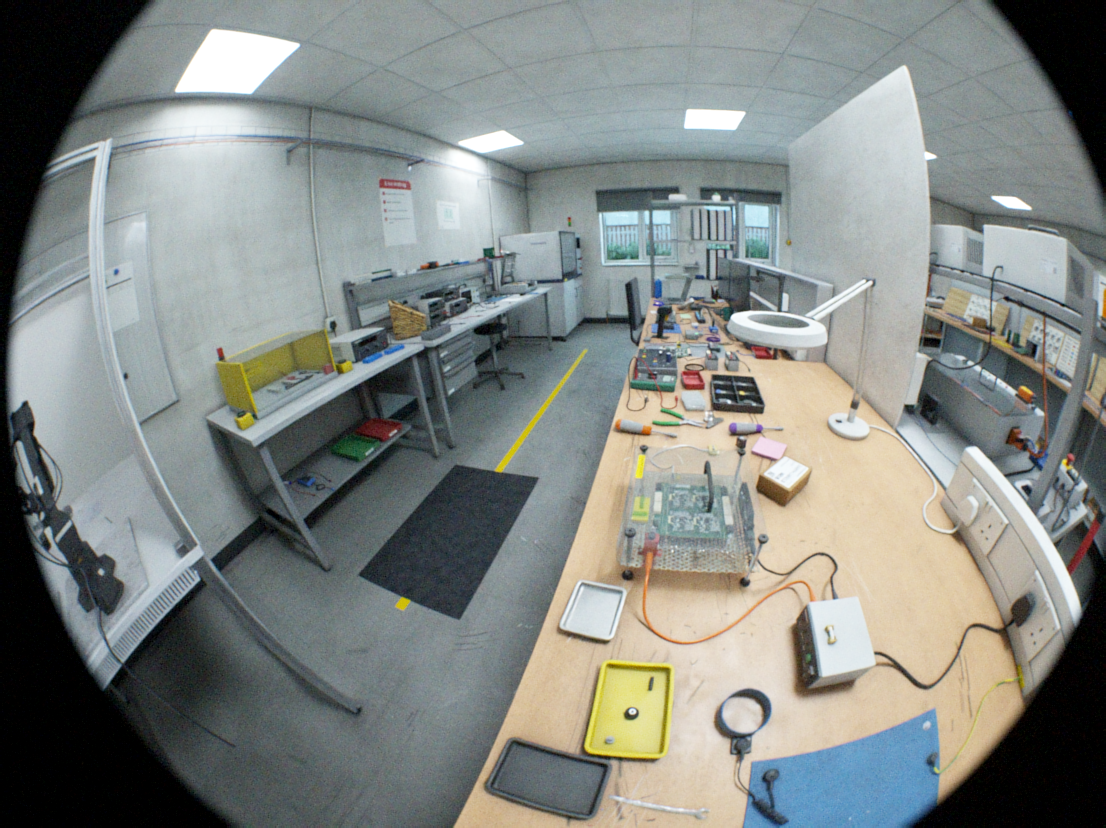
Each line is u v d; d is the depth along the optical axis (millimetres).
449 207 3259
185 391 1010
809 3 655
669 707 271
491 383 3483
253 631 435
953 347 2283
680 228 4767
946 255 520
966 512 326
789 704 237
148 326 758
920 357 650
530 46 1423
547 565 1396
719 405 974
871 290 616
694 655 347
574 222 5148
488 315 2688
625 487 708
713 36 1216
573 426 2567
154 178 580
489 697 812
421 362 2196
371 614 1087
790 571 426
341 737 533
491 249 3785
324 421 2001
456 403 3075
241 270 1303
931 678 149
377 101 1718
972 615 184
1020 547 153
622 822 138
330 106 1534
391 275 2235
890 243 720
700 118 2636
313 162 1619
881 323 828
